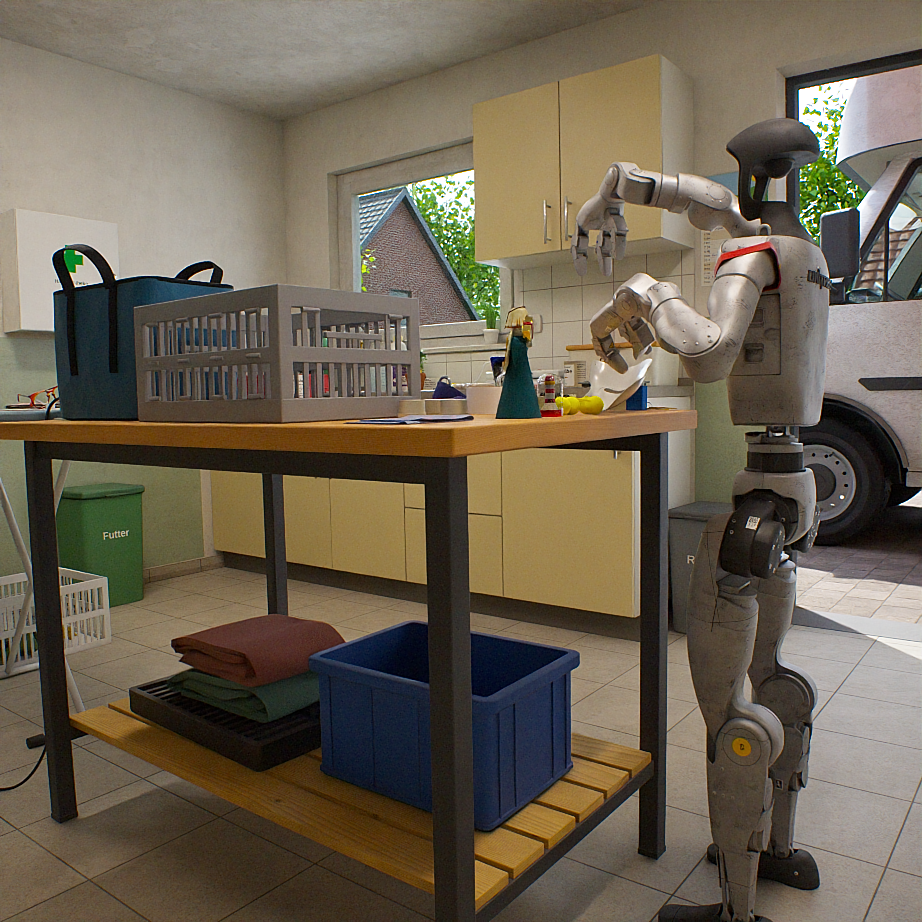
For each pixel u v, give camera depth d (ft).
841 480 14.968
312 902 4.731
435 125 12.937
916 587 11.837
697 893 4.734
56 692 5.599
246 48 11.778
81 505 11.239
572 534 9.833
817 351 4.175
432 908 4.661
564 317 11.770
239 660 5.321
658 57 9.559
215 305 4.146
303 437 3.583
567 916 4.559
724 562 4.039
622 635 9.747
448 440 3.097
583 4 10.634
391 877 4.978
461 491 3.349
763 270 3.747
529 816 4.306
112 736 5.410
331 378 4.111
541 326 11.972
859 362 14.443
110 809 5.843
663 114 9.682
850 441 14.660
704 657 4.147
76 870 5.058
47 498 5.515
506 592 10.486
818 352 4.194
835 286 14.507
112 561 11.618
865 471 14.545
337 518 12.259
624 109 9.873
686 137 10.250
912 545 14.973
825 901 4.602
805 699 4.610
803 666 8.614
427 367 13.372
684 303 3.818
